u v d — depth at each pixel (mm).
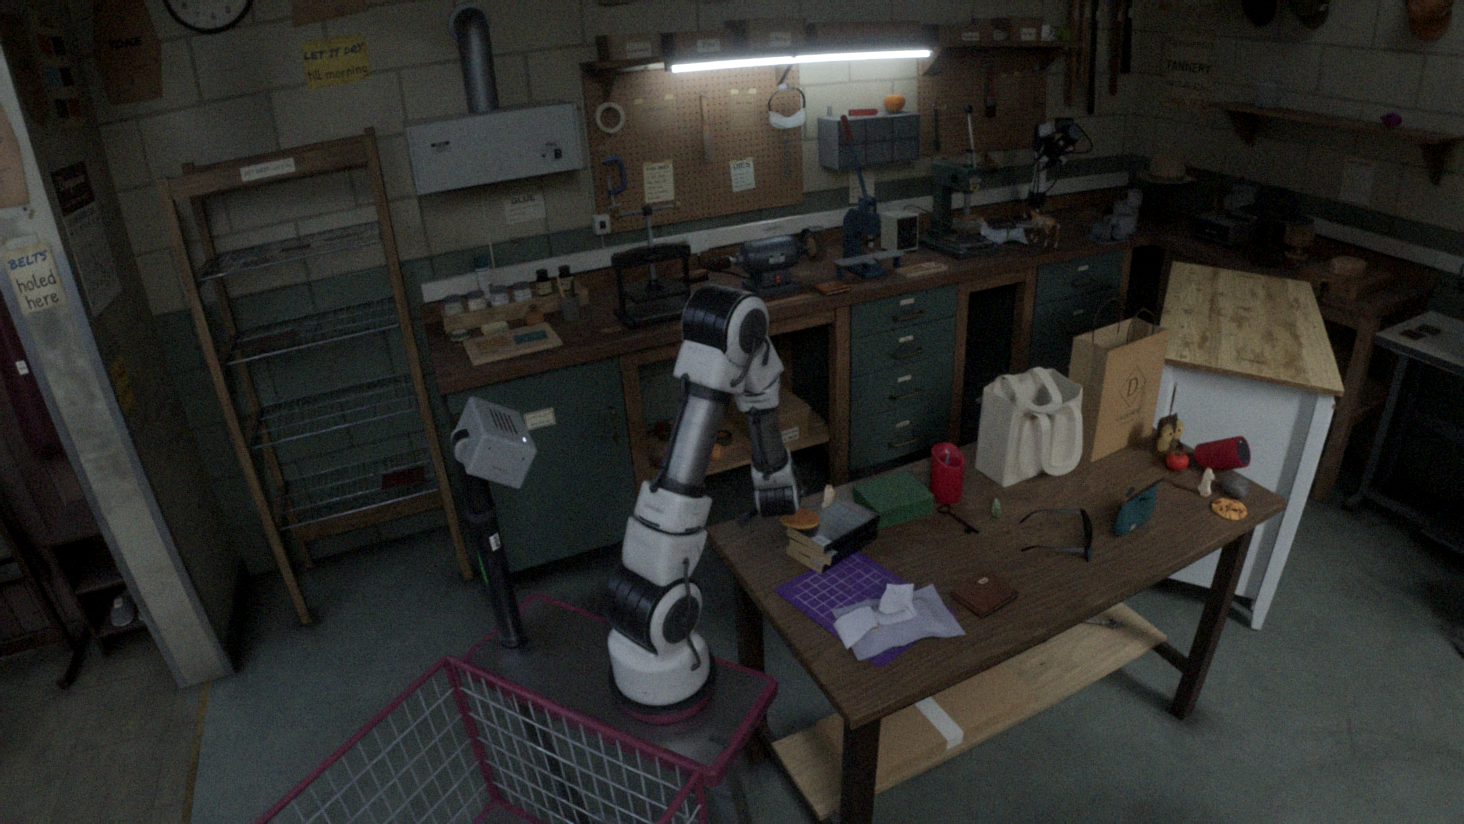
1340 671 2141
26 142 1686
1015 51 3490
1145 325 2002
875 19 3180
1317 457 2139
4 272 1766
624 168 2983
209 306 2560
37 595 2366
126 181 2291
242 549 2926
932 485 1860
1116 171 4076
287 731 2249
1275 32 3095
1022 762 2031
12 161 1684
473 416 1195
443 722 2291
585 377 2635
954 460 1854
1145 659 2316
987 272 3133
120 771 2074
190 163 2323
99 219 2100
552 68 2752
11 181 1699
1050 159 3226
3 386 2328
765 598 1603
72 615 2705
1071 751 2042
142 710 2306
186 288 2151
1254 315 2461
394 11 2459
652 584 1131
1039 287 3335
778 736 2197
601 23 2757
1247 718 2046
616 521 2900
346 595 2861
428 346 2756
